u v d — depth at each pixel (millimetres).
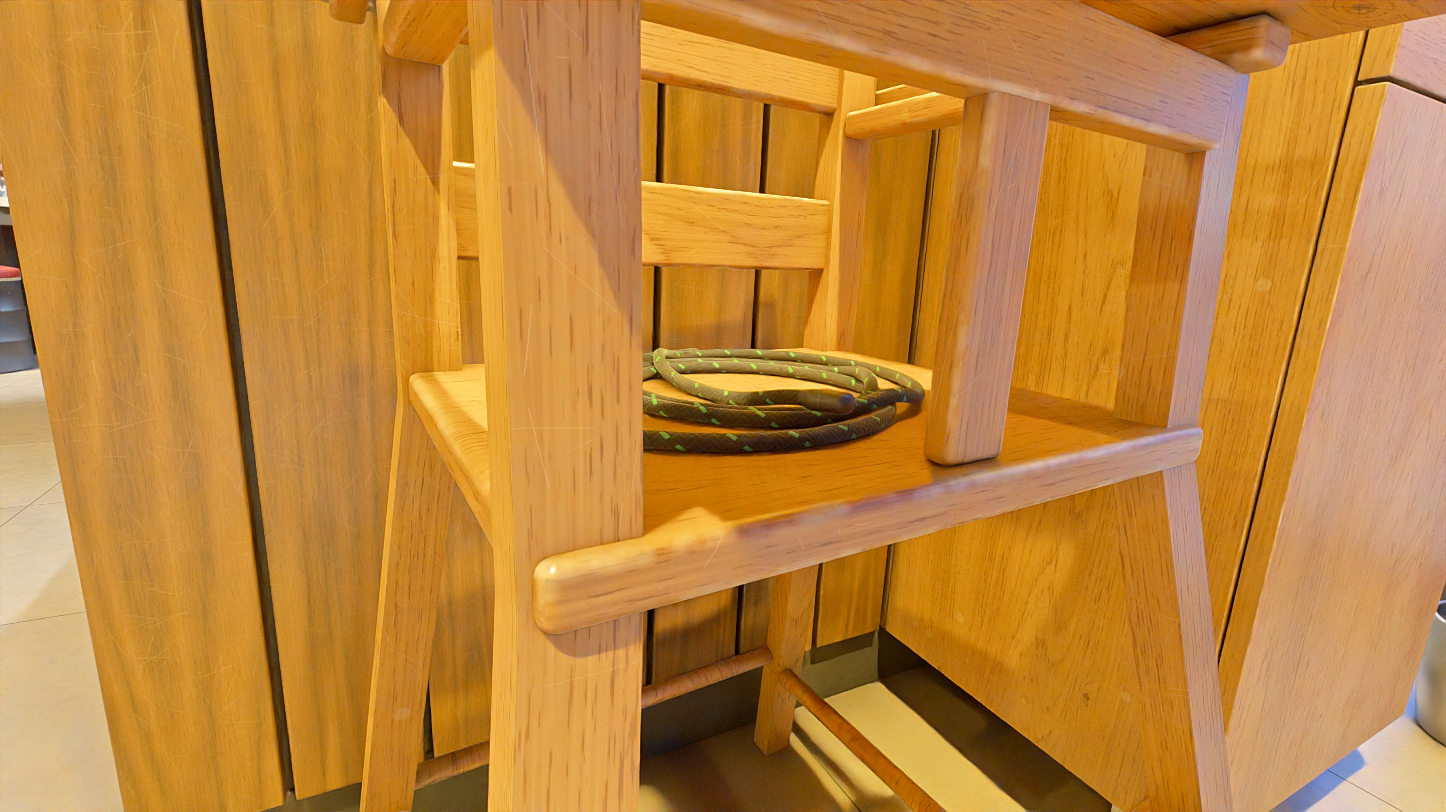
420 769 563
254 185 493
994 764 819
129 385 484
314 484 555
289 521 552
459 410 315
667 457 256
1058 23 232
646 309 661
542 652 172
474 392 355
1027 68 228
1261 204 503
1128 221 592
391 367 563
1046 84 235
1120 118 265
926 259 814
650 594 181
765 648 756
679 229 481
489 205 160
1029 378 694
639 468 180
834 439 281
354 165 520
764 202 515
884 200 770
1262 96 498
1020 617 723
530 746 170
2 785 726
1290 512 511
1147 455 320
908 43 198
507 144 149
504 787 175
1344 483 549
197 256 487
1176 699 360
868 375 376
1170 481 348
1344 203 461
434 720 649
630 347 172
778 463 255
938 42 204
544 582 165
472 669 656
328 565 574
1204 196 322
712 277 687
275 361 523
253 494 553
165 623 527
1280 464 504
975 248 238
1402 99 451
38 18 423
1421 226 511
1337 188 464
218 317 500
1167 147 311
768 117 683
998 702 758
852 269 570
